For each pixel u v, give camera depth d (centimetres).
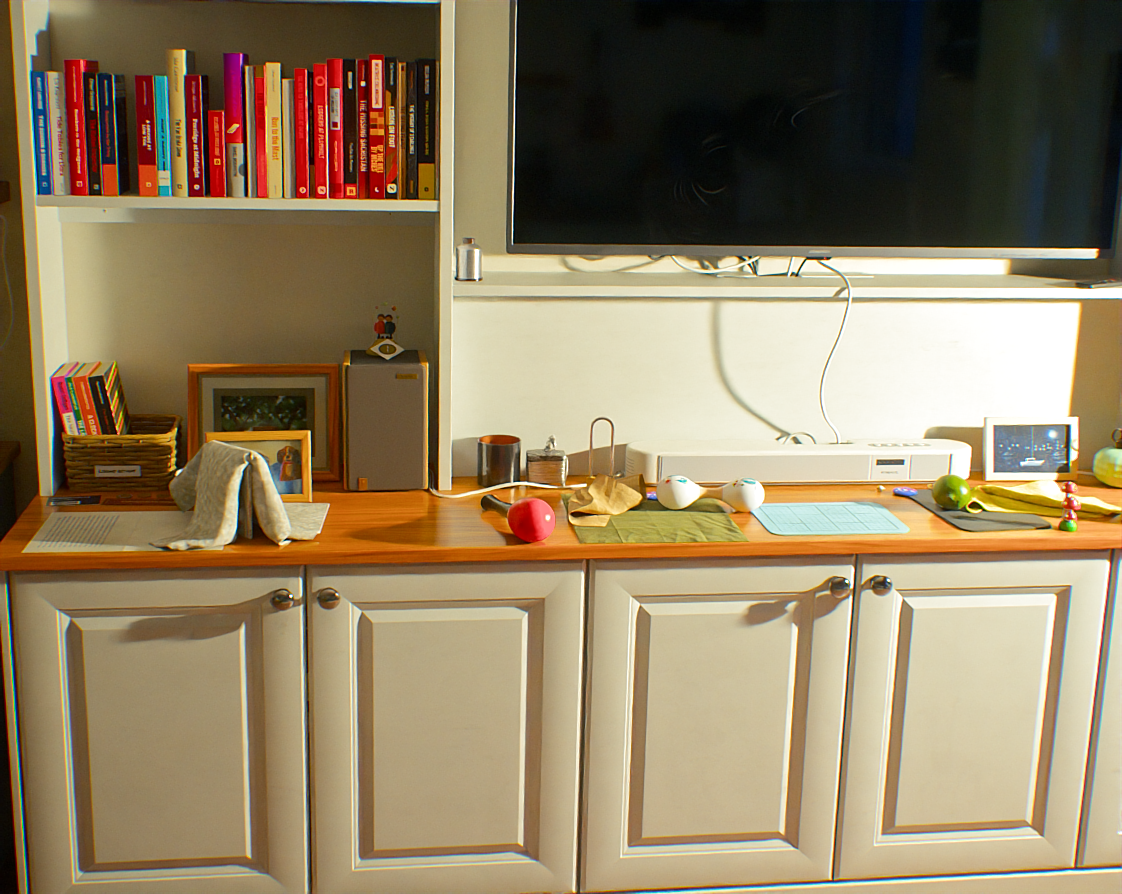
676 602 237.8
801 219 264.6
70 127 238.1
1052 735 252.2
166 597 225.5
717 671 240.8
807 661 242.7
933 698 247.2
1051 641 248.4
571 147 256.2
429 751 237.4
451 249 249.4
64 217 256.8
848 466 267.3
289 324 268.1
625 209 260.0
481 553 228.7
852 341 272.6
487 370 264.8
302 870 239.3
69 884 234.5
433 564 230.1
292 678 231.3
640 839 246.4
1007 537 240.2
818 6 256.0
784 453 265.3
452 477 268.0
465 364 264.0
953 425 279.3
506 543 230.8
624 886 247.8
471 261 255.5
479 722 237.3
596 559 233.6
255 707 232.4
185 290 264.2
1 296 260.4
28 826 231.7
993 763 251.7
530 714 239.1
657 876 248.2
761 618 239.6
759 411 273.5
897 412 277.1
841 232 266.2
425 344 272.2
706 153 259.5
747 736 244.3
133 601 224.9
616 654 237.6
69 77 236.2
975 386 278.0
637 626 237.8
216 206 242.8
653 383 269.5
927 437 279.1
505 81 262.9
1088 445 284.0
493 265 270.4
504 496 256.7
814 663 242.7
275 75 240.5
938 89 262.3
